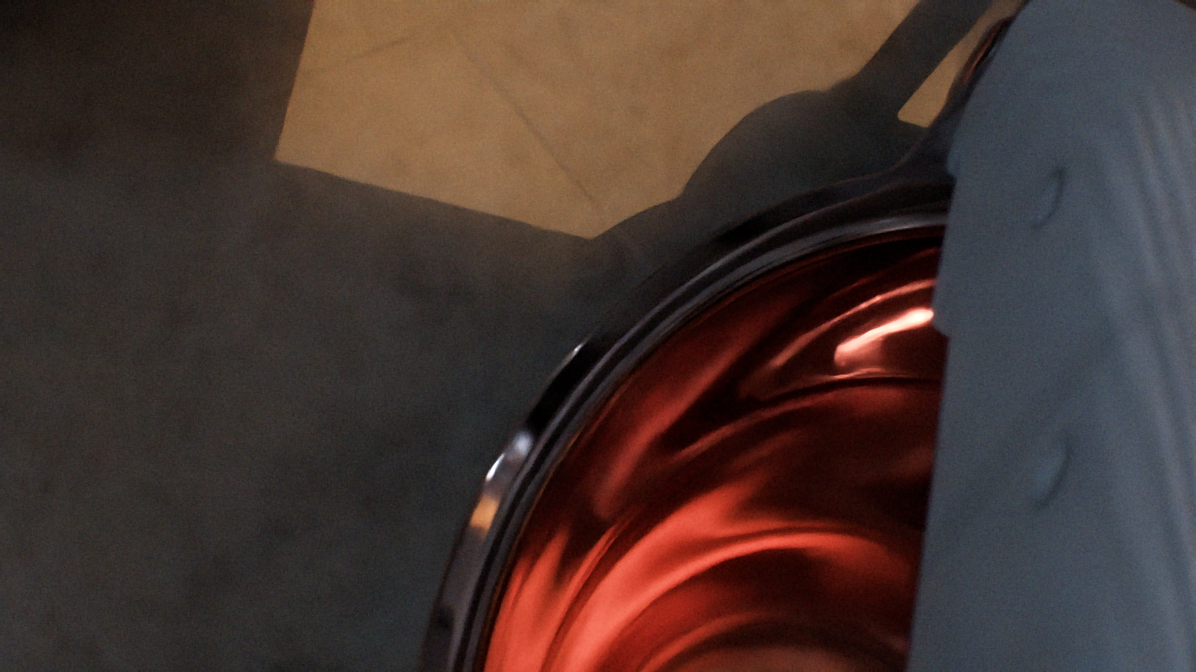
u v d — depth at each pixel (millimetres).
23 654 97
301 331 96
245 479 97
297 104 95
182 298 96
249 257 96
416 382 97
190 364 96
